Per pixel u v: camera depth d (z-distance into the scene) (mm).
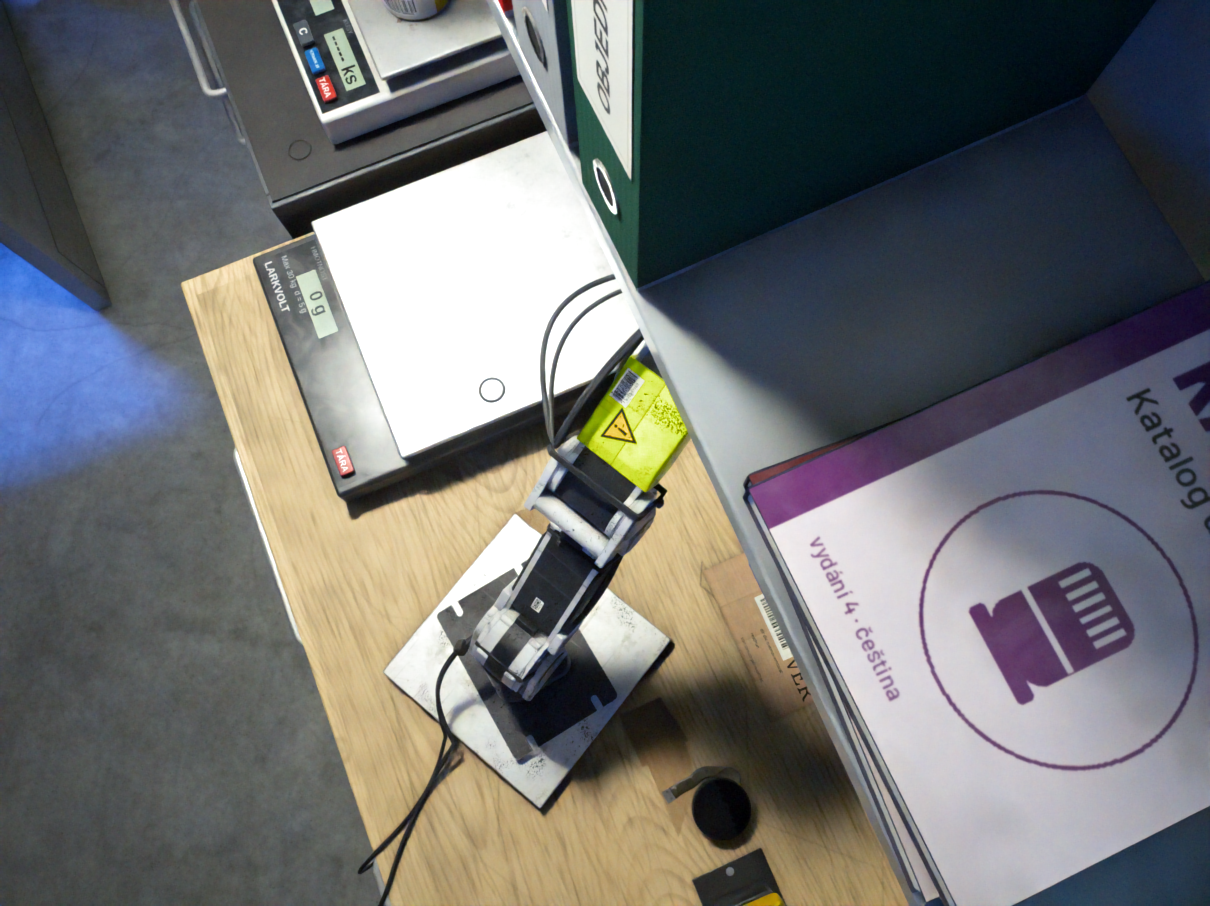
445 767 1021
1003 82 479
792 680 1033
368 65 1131
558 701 1013
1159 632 430
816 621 434
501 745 1012
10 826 1866
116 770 1889
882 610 434
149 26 2322
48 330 2127
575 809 1008
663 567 1070
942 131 502
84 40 2315
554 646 871
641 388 675
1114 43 495
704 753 1020
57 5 2341
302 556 1080
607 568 834
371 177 1181
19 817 1870
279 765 1886
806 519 445
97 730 1909
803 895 983
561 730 1006
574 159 544
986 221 530
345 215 1104
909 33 394
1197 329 465
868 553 441
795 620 477
